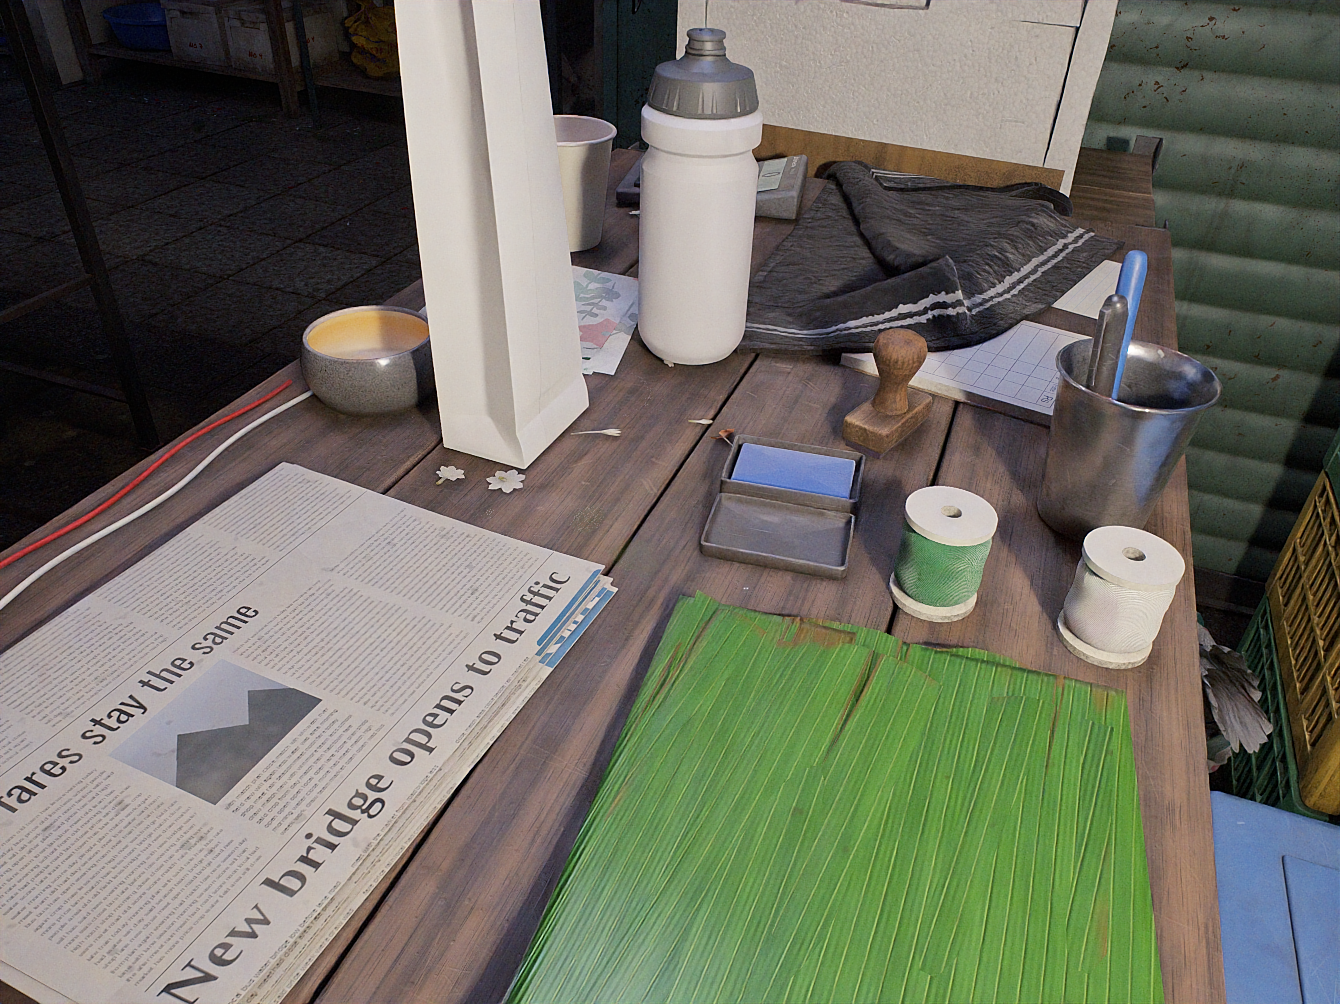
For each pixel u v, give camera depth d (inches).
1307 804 44.62
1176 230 57.58
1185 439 19.63
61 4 160.11
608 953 12.74
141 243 112.48
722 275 25.30
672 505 21.81
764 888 13.57
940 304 27.89
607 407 25.14
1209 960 13.75
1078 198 43.28
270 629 17.68
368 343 26.12
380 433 23.73
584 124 32.90
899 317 28.04
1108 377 19.06
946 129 39.88
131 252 110.34
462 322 21.62
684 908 13.27
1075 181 45.23
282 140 145.02
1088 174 46.13
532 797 15.44
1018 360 27.26
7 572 19.22
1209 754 49.47
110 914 13.24
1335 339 57.78
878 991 12.47
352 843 14.21
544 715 16.79
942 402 25.97
